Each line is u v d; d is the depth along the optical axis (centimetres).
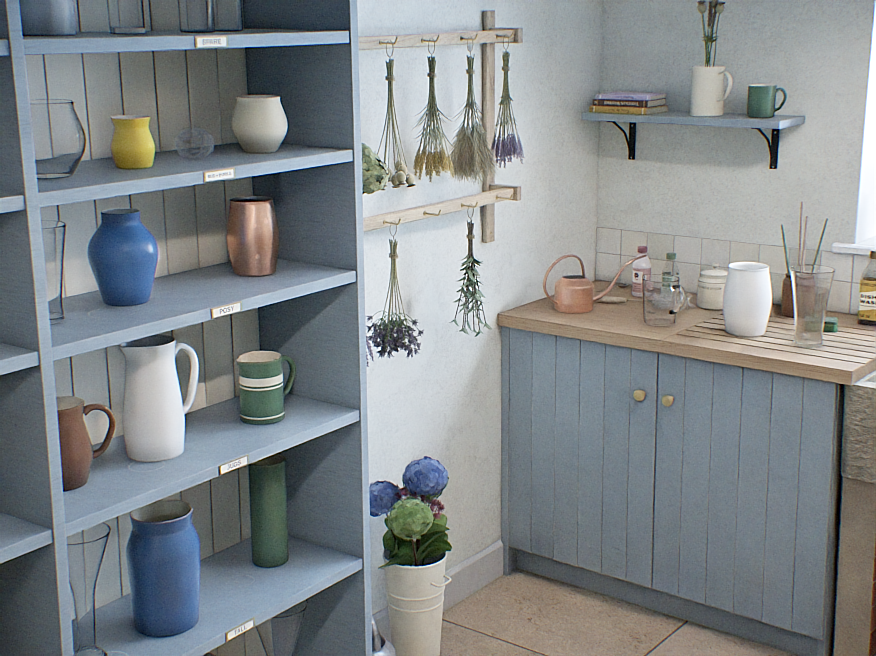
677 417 384.3
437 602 364.8
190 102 298.4
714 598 389.2
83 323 255.5
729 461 377.0
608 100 426.3
